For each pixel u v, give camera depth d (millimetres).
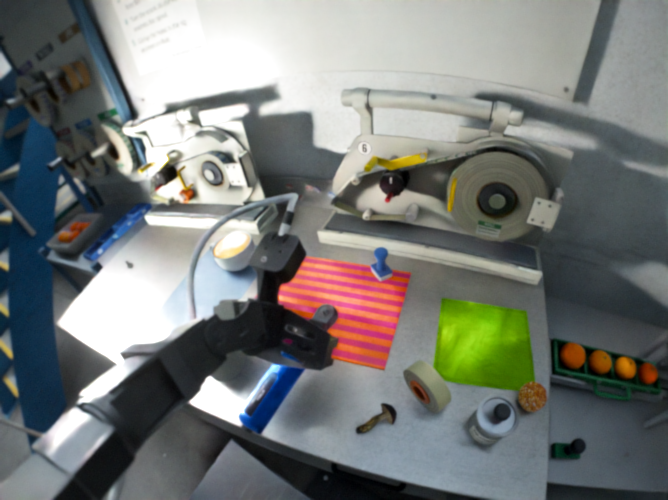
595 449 512
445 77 446
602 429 538
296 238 274
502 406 350
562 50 332
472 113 387
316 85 504
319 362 294
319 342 294
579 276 742
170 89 510
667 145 390
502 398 376
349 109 542
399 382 462
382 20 365
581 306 749
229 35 401
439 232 628
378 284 580
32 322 916
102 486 91
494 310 552
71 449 85
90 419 102
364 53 423
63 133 607
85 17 308
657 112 353
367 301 554
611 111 393
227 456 410
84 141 591
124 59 427
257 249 273
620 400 577
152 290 575
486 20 330
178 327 192
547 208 478
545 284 806
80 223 764
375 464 384
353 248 652
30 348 914
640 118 377
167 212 716
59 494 69
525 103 444
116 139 581
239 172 573
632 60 304
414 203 596
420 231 628
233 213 246
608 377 570
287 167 700
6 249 935
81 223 765
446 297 569
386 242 615
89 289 581
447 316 541
